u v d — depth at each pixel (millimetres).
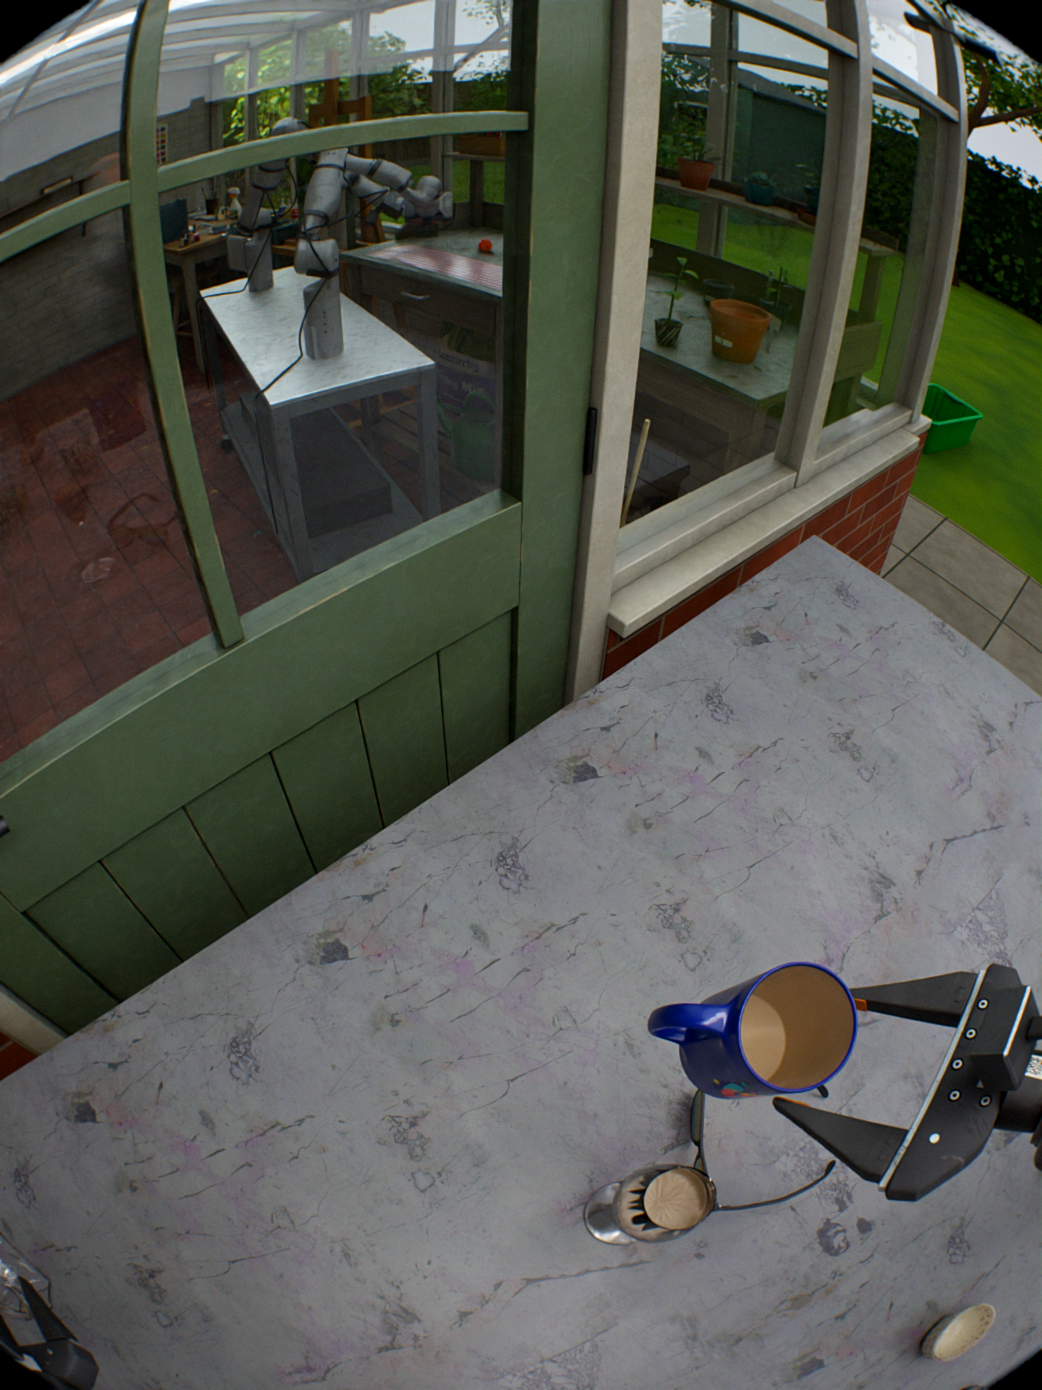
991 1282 428
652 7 432
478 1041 697
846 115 774
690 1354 452
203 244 2896
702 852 846
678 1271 526
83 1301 413
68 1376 152
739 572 1340
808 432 1278
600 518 957
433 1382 431
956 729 973
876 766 929
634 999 729
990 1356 309
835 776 918
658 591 1150
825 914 790
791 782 911
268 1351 434
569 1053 690
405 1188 588
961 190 1117
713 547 1231
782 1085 414
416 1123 636
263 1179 579
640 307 755
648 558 1152
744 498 1268
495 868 829
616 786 905
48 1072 614
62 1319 376
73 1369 167
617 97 531
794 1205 565
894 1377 360
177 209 2883
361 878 815
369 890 805
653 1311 495
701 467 2304
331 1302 492
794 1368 416
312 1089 651
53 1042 775
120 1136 583
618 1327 484
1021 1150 555
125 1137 583
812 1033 432
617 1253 544
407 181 1620
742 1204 573
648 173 620
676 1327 479
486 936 775
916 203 1231
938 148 1051
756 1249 535
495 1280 524
